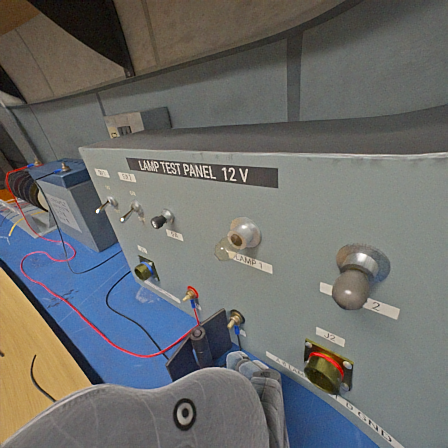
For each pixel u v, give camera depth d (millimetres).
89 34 334
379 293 126
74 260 461
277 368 229
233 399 91
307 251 142
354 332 149
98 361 269
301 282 157
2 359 277
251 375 145
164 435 77
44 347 276
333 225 124
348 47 211
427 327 121
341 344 161
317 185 120
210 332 226
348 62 215
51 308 355
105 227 467
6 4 449
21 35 540
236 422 88
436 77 195
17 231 627
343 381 175
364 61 209
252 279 188
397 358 140
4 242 580
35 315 323
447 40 189
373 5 199
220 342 240
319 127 165
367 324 141
